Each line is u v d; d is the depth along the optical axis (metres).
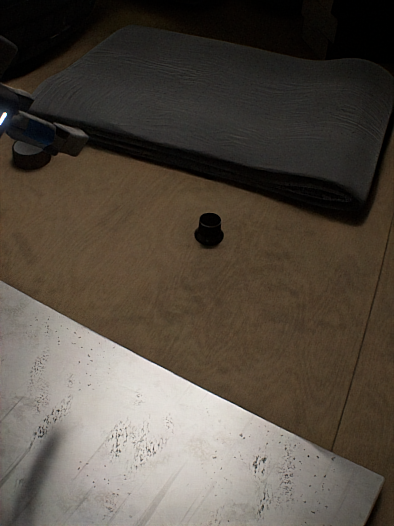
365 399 0.477
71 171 0.686
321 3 0.875
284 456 0.418
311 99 0.735
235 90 0.767
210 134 0.686
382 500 0.412
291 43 0.974
